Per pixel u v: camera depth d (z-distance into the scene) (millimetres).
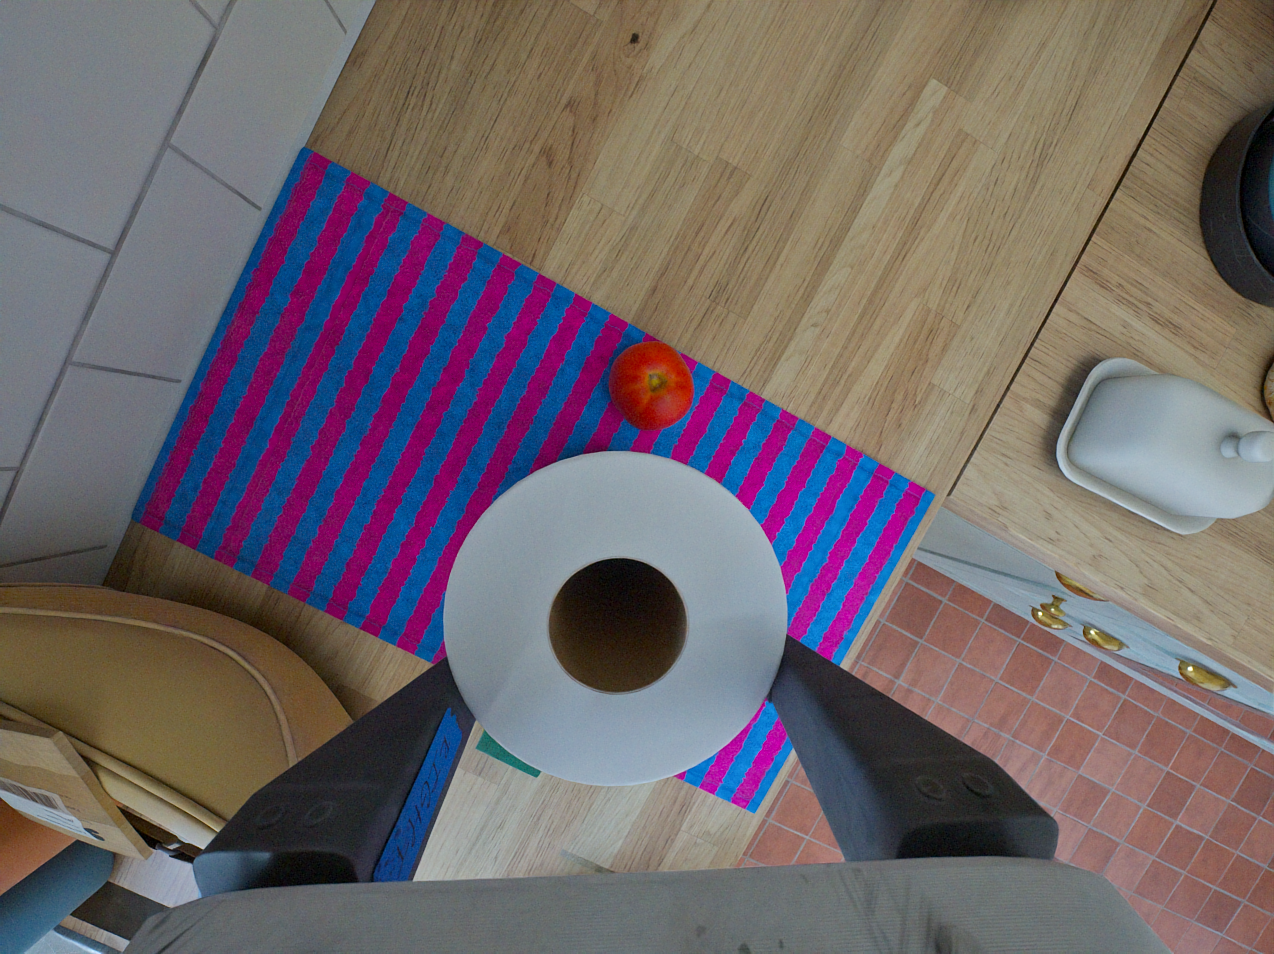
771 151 329
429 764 96
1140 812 1421
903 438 350
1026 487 358
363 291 319
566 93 319
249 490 326
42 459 258
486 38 314
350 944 53
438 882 61
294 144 309
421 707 103
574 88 319
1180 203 346
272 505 328
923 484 354
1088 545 365
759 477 343
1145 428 306
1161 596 372
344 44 305
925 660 1341
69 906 316
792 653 121
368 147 316
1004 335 348
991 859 61
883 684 1340
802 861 1375
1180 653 670
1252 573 374
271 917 57
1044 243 343
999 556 671
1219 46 338
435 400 328
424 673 118
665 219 329
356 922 56
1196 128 342
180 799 211
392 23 310
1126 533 366
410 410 327
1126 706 1386
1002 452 355
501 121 319
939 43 328
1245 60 339
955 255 341
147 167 238
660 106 323
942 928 52
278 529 330
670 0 317
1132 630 689
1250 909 1471
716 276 334
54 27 184
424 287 321
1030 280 345
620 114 322
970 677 1352
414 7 310
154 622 264
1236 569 373
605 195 326
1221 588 374
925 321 344
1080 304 349
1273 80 342
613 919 55
